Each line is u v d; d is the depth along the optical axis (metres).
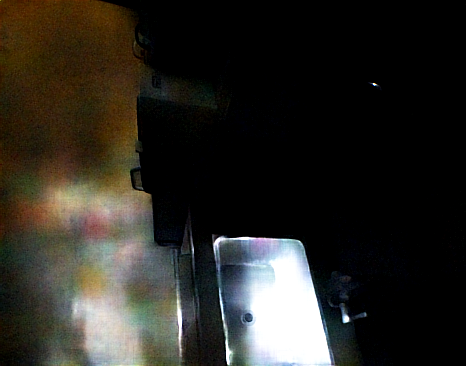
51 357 1.293
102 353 1.361
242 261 1.024
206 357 0.676
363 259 0.783
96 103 1.831
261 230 0.849
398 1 0.643
